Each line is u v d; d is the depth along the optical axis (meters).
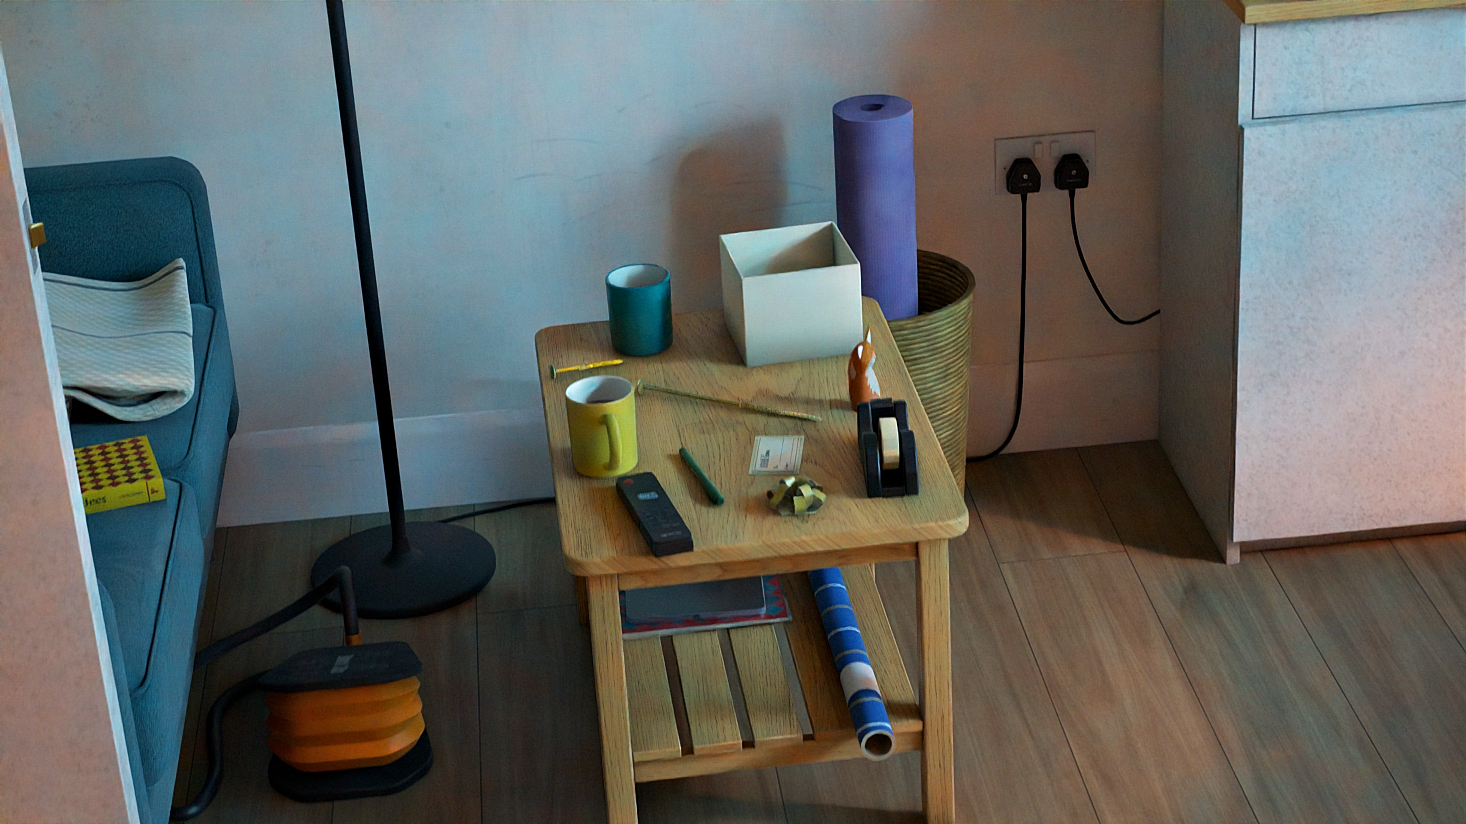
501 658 3.575
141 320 3.468
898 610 3.632
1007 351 3.986
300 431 3.920
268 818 3.263
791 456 3.121
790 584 3.406
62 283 3.552
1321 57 3.394
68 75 3.671
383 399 3.674
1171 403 3.934
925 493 3.024
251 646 3.641
